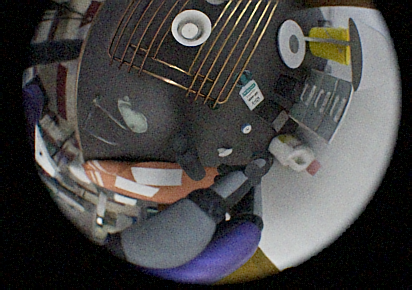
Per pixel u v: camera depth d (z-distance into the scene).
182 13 0.171
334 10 0.383
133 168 0.329
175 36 0.185
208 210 0.054
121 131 0.274
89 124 0.225
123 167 0.267
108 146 0.272
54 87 0.517
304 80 0.438
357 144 0.202
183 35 0.216
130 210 2.092
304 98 0.474
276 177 0.549
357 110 0.258
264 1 0.253
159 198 0.463
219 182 0.088
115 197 0.370
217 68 0.297
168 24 0.221
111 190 0.352
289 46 0.321
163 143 0.332
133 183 0.361
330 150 0.342
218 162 0.445
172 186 0.432
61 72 0.548
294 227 0.219
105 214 2.161
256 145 0.481
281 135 0.502
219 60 0.291
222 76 0.310
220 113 0.351
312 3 0.244
